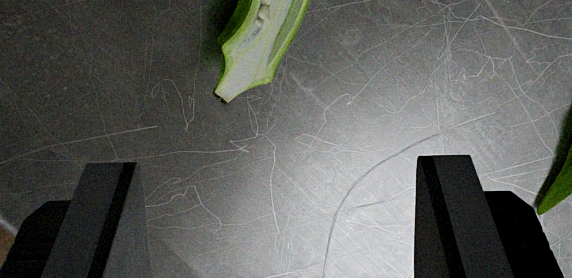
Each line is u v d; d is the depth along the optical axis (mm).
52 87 336
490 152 408
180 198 374
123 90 344
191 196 375
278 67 358
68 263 119
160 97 350
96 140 351
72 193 355
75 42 330
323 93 369
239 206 384
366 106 378
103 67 337
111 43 334
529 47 387
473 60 382
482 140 403
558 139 415
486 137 403
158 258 382
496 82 391
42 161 346
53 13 323
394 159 395
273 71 344
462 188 133
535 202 430
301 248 403
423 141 395
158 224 377
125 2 328
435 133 394
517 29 381
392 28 364
